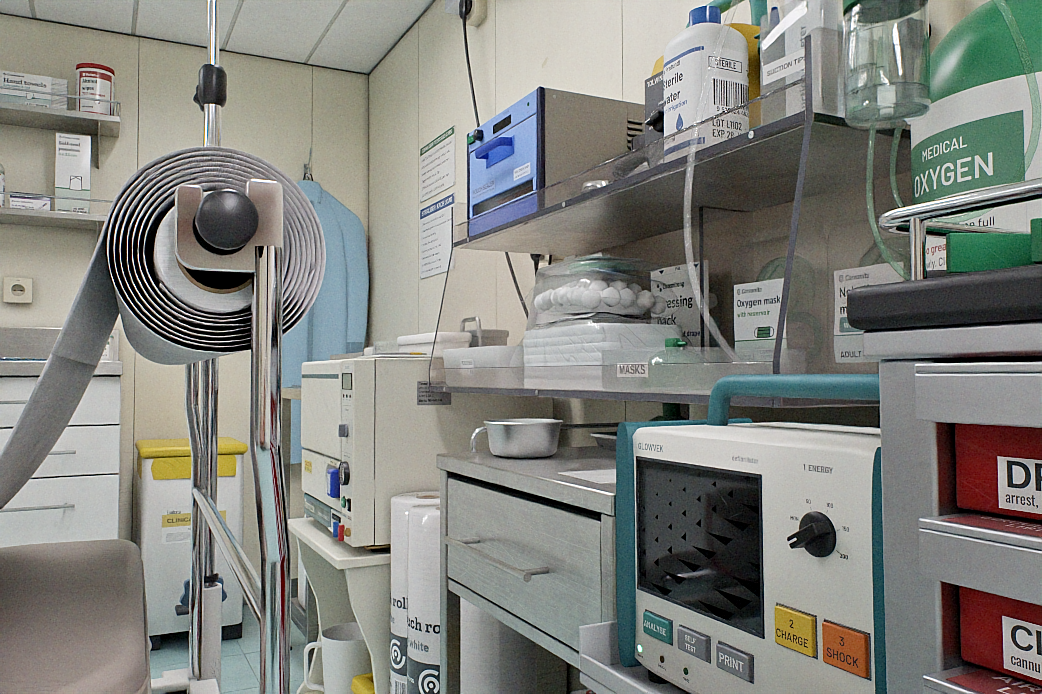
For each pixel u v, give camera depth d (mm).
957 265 465
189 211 427
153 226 480
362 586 1645
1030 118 708
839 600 540
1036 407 378
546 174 1440
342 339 3153
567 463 1093
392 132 3051
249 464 3070
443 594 1213
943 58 781
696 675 667
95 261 451
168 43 3000
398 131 2990
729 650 626
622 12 1708
